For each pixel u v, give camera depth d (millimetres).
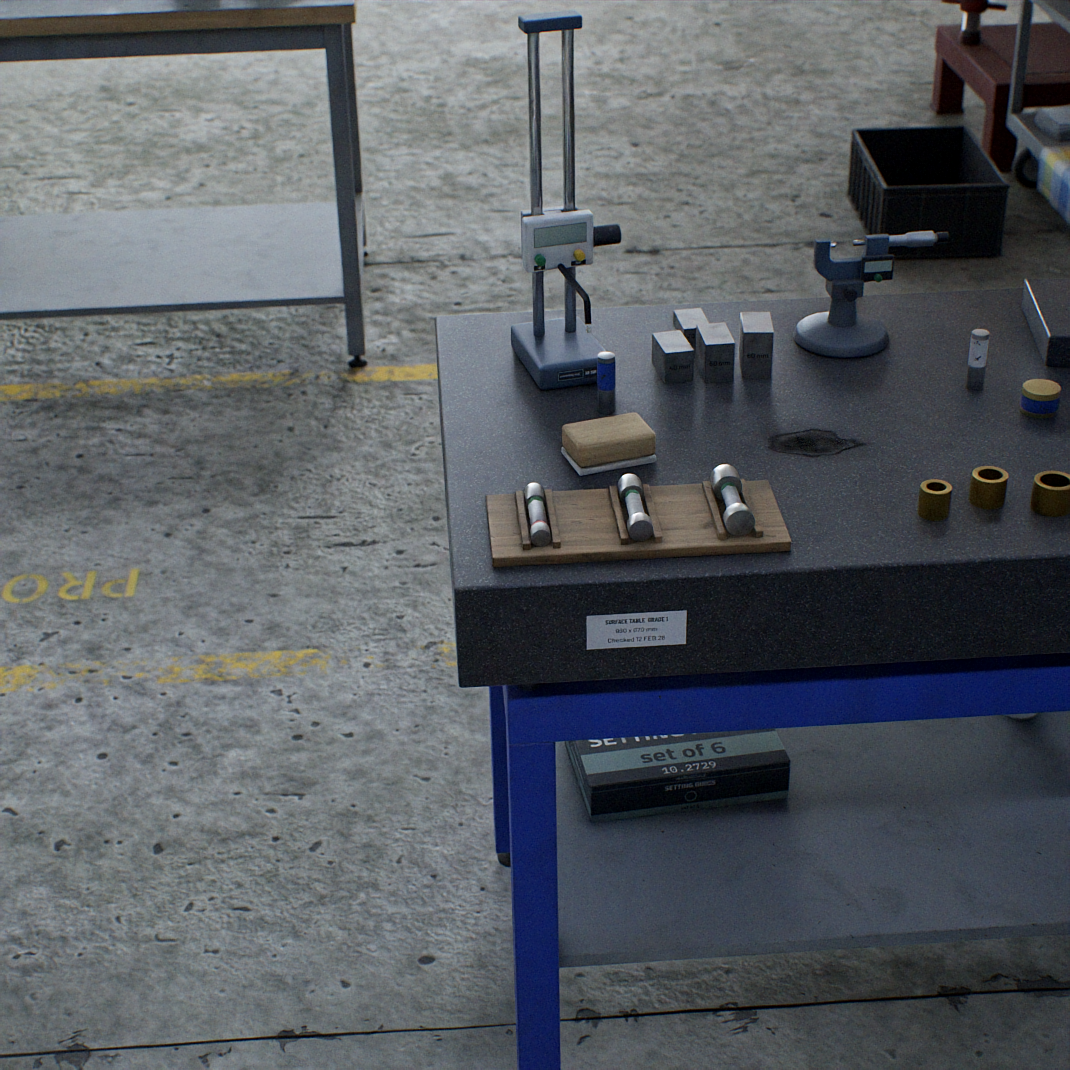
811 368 2206
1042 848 2265
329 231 4524
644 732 1942
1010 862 2244
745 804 2351
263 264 4347
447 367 2230
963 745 2448
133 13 3791
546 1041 2162
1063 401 2115
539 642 1832
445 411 2128
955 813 2327
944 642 1867
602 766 2328
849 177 5118
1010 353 2230
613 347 2270
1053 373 2180
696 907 2187
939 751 2438
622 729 1938
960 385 2157
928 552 1833
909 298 2381
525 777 1961
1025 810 2329
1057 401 2076
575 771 2401
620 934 2150
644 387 2171
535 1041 2161
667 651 1849
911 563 1817
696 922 2164
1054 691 1953
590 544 1837
